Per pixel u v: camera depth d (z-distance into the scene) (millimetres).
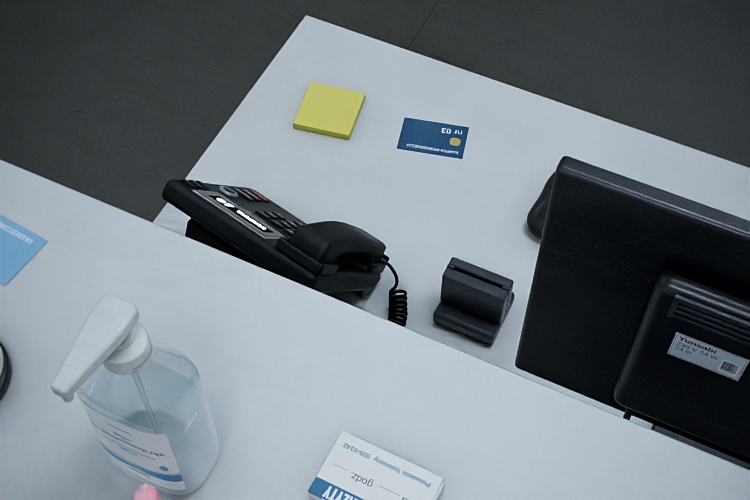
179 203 1178
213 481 822
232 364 879
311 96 1445
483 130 1424
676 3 2618
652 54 2523
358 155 1401
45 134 2392
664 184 1373
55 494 817
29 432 846
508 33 2563
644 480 822
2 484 822
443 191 1367
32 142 2379
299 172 1385
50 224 958
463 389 865
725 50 2529
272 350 886
